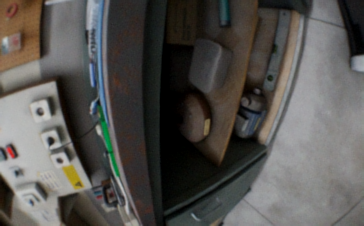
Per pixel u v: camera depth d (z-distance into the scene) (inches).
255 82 27.29
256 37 23.97
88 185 27.46
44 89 15.06
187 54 22.49
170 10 14.74
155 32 6.18
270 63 22.78
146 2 4.13
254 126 26.27
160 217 15.17
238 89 16.40
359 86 13.97
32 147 16.17
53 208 26.20
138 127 6.59
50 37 14.41
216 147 21.75
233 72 16.37
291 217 29.85
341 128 18.74
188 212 16.91
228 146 27.56
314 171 24.65
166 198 16.69
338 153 19.59
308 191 25.91
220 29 16.04
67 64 18.89
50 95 16.15
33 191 16.36
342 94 17.57
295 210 28.89
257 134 29.52
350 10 7.60
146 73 6.99
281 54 20.56
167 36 16.00
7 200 11.84
